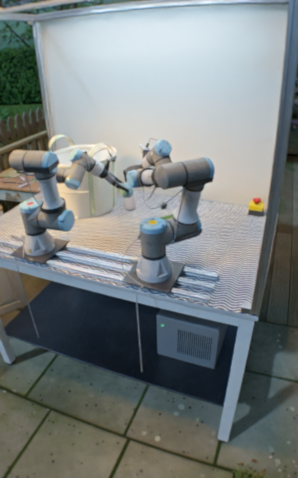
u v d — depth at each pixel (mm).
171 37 1507
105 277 1257
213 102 1591
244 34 1387
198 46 1485
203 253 1402
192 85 1587
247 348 1164
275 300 2406
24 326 1926
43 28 1707
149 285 1189
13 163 1170
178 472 1411
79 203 1663
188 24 1450
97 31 1616
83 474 1410
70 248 1449
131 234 1558
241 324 1121
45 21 1683
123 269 1188
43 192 1212
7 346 1900
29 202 1337
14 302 2384
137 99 1725
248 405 1693
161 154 1218
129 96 1733
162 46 1543
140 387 1825
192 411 1683
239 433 1560
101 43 1641
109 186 1699
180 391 1531
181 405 1717
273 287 2537
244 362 1203
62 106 1908
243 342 1157
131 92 1718
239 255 1379
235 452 1477
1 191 2635
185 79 1585
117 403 1739
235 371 1244
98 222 1672
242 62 1450
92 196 1656
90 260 1347
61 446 1528
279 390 1758
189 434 1572
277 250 2984
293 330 2139
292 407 1660
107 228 1615
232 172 1730
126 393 1793
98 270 1321
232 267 1309
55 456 1483
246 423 1604
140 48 1585
